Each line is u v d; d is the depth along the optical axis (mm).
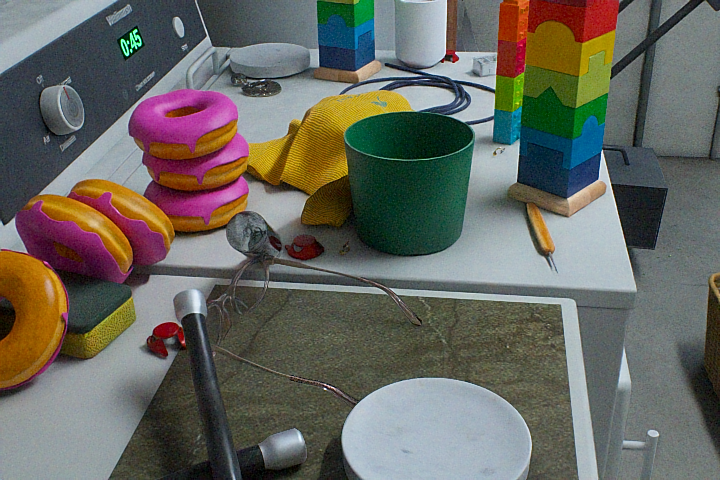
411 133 857
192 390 634
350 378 642
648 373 2121
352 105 927
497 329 693
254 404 619
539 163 870
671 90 3142
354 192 802
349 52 1223
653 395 2048
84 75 1009
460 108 1126
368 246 821
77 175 968
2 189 831
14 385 640
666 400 2031
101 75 1046
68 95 927
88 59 1023
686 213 2852
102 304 684
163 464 568
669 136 3225
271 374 649
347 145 782
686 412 1992
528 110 856
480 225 852
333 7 1204
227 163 838
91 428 604
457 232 815
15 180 853
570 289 751
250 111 1147
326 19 1218
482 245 817
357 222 821
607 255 795
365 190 783
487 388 628
